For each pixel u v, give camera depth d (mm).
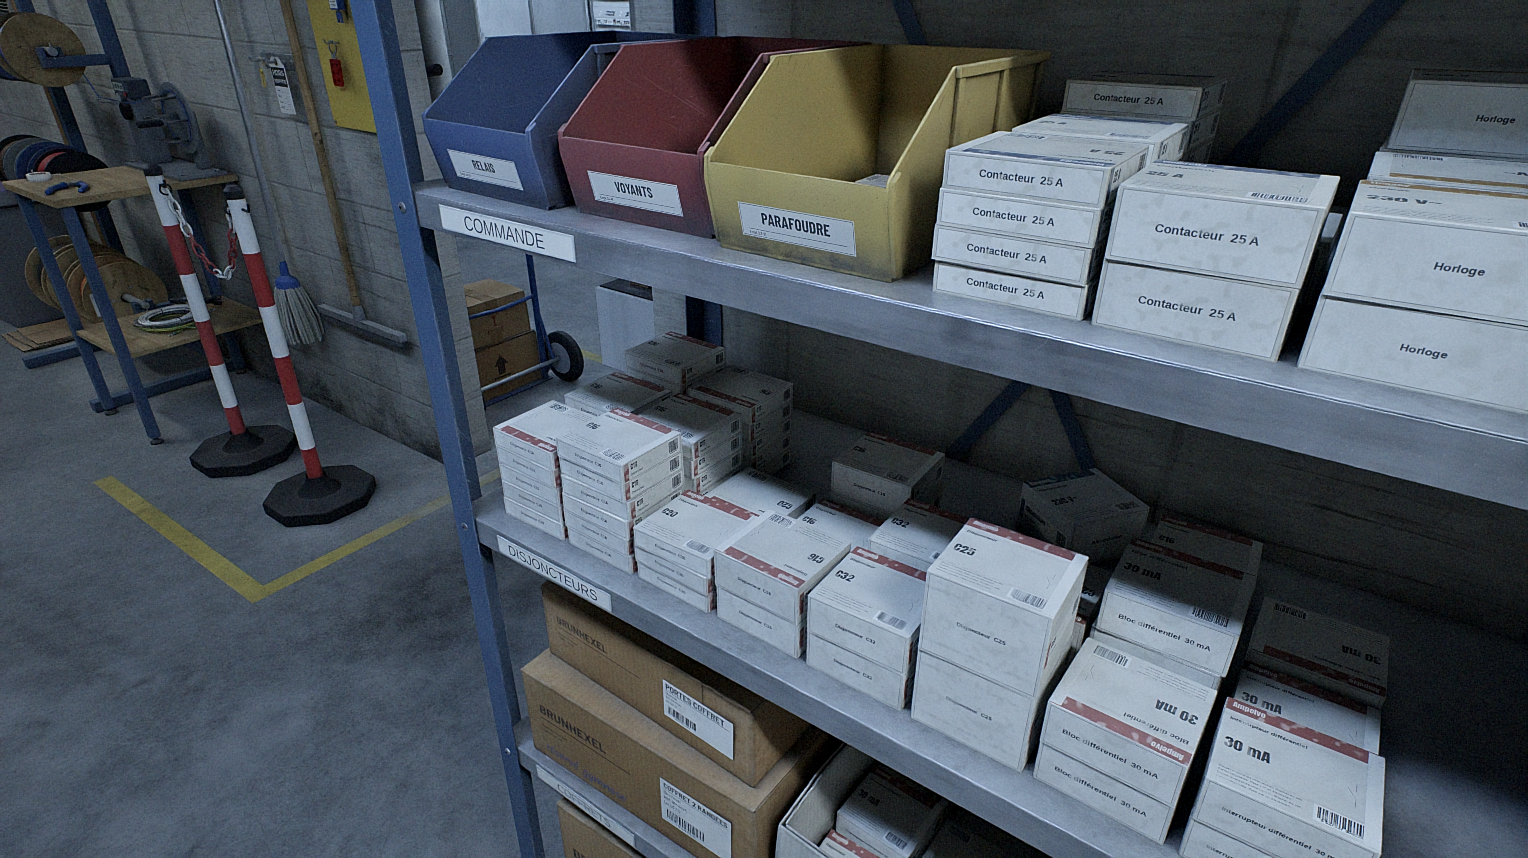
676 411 948
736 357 1234
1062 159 470
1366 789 544
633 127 737
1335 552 852
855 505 916
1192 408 442
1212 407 436
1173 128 564
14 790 1637
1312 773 555
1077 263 478
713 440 912
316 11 2184
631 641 938
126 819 1579
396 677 1892
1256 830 546
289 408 2370
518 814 1196
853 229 542
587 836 1171
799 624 739
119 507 2496
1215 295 442
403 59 2206
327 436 2882
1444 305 388
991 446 1038
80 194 2506
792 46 791
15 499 2534
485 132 713
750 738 869
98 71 3122
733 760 900
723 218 606
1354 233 396
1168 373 443
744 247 611
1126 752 583
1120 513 860
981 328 496
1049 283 493
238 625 2044
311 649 1971
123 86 2733
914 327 522
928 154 543
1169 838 601
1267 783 547
